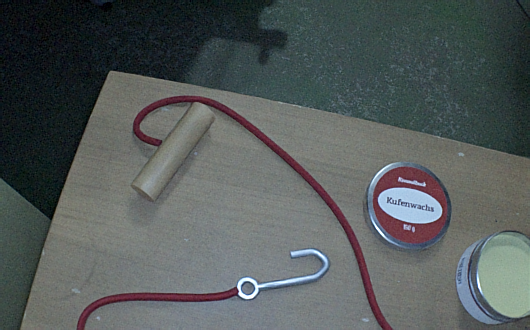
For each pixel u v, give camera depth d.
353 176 0.425
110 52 1.422
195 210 0.397
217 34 1.485
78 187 0.396
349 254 0.392
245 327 0.358
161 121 0.432
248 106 0.447
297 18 1.546
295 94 1.407
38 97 1.329
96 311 0.351
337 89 1.430
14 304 0.480
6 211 0.441
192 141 0.404
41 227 0.535
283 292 0.373
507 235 0.379
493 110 1.460
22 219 0.481
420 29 1.584
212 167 0.416
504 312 0.349
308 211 0.406
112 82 0.446
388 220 0.395
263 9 1.551
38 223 0.525
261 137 0.427
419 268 0.391
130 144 0.419
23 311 0.505
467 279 0.364
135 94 0.442
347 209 0.410
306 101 1.400
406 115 1.413
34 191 1.197
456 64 1.530
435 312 0.374
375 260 0.392
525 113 1.472
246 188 0.410
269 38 1.495
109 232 0.381
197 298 0.358
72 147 1.267
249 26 1.511
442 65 1.520
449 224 0.412
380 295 0.378
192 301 0.359
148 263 0.373
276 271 0.381
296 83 1.426
